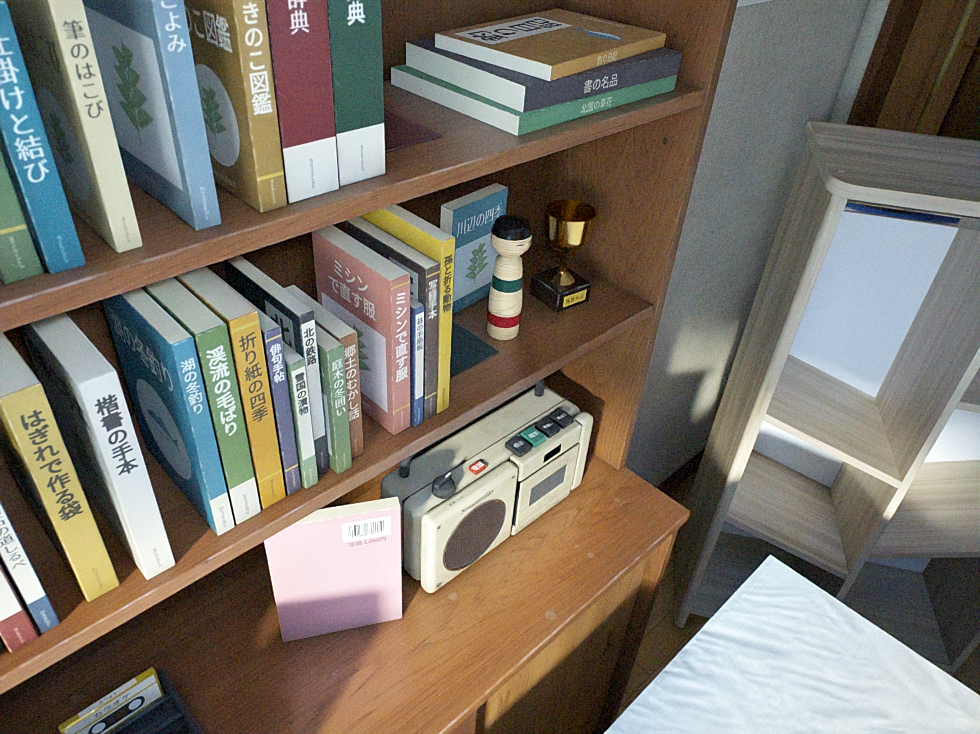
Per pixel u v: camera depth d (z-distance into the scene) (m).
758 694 1.021
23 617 0.575
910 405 1.569
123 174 0.470
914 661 1.076
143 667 0.932
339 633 0.986
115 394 0.535
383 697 0.918
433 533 0.956
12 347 0.533
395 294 0.704
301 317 0.638
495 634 0.997
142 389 0.680
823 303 1.661
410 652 0.969
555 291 1.015
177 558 0.665
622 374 1.165
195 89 0.475
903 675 1.057
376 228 0.776
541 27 0.833
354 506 0.870
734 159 1.605
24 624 0.579
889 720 1.001
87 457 0.619
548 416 1.125
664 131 0.941
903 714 1.009
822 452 1.899
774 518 1.772
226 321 0.586
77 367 0.527
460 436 1.078
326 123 0.556
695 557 1.860
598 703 1.555
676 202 0.969
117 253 0.493
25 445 0.516
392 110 0.755
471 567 1.084
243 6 0.469
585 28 0.841
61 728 0.795
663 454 2.205
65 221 0.456
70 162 0.491
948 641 1.862
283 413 0.673
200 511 0.700
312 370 0.677
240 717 0.889
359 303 0.751
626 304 1.058
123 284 0.485
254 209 0.557
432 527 0.949
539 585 1.065
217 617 0.995
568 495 1.210
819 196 1.317
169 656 0.946
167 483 0.736
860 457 1.546
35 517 0.693
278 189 0.551
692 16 0.855
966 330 1.389
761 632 1.100
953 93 2.525
